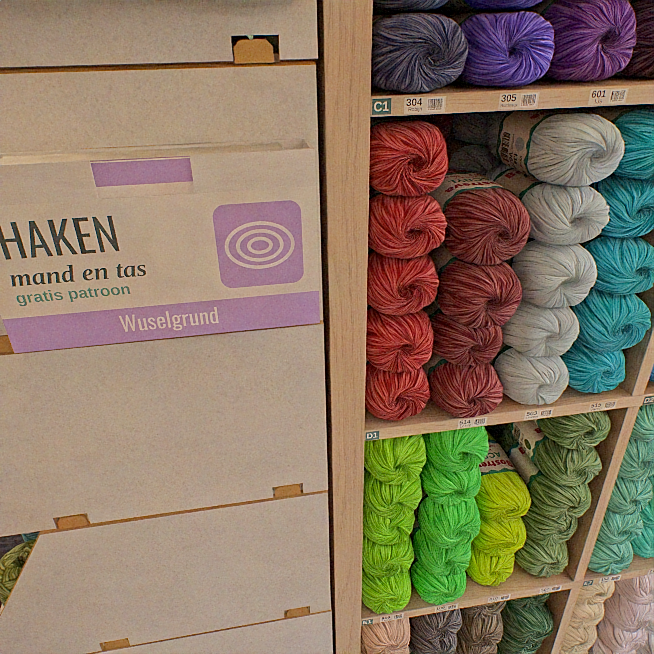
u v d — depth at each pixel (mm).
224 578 690
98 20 385
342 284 518
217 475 607
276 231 433
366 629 813
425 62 423
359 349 557
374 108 447
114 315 444
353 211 485
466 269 548
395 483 652
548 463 722
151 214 410
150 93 412
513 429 802
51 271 418
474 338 587
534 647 932
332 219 485
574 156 492
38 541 607
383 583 763
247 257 440
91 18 384
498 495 738
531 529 791
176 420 562
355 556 713
